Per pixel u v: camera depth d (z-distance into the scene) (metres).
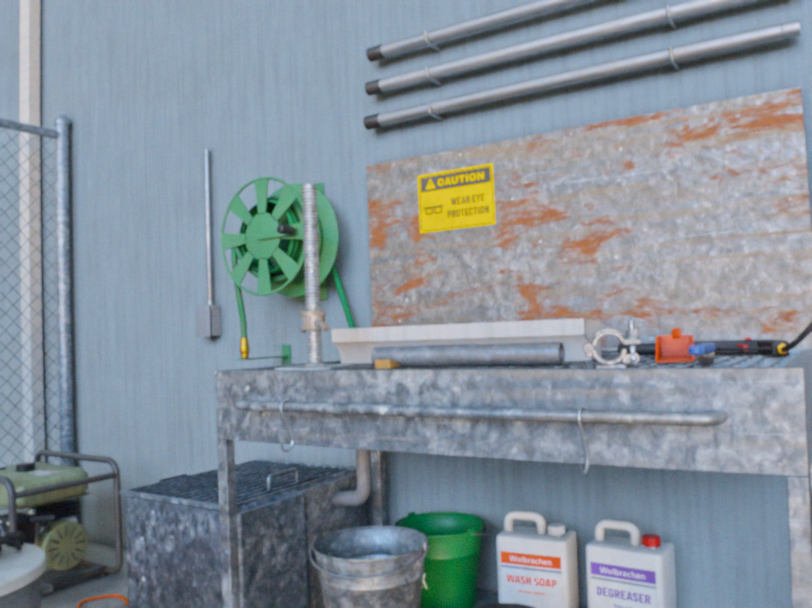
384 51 2.241
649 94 1.862
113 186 3.067
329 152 2.431
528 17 2.047
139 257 2.964
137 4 3.004
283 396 1.600
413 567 1.628
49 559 2.455
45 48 3.377
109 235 3.076
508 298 2.038
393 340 1.848
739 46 1.696
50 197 3.326
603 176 1.895
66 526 2.515
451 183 2.141
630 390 1.190
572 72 1.910
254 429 1.647
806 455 1.048
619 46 1.905
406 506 2.246
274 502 1.895
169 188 2.869
